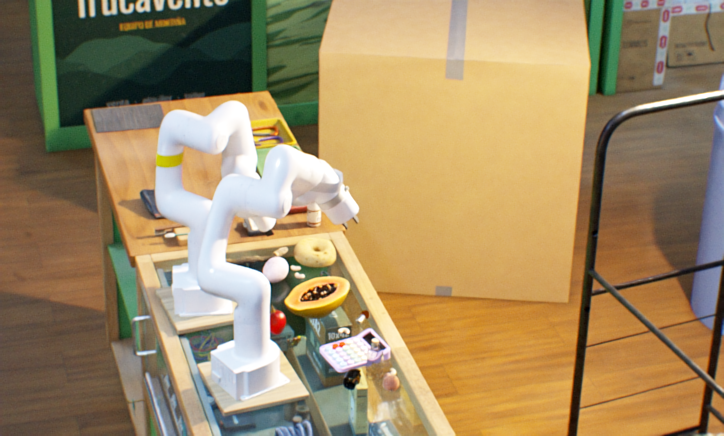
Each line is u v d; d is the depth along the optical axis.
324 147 5.695
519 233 5.795
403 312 5.837
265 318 3.708
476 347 5.650
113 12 6.676
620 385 5.465
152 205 4.514
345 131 5.660
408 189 5.747
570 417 4.790
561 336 5.721
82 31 6.676
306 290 4.071
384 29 5.710
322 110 5.629
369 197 5.774
